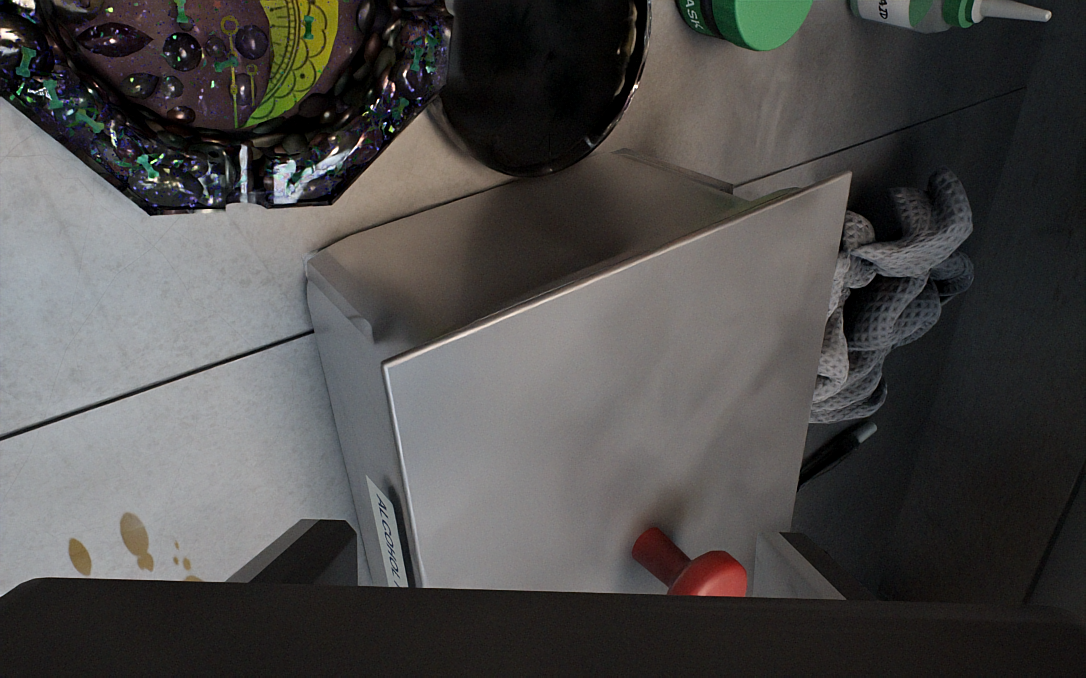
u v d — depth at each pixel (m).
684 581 0.269
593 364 0.239
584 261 0.253
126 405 0.266
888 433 0.628
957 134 0.495
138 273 0.250
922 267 0.427
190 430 0.283
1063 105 0.507
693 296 0.252
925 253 0.417
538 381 0.228
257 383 0.290
